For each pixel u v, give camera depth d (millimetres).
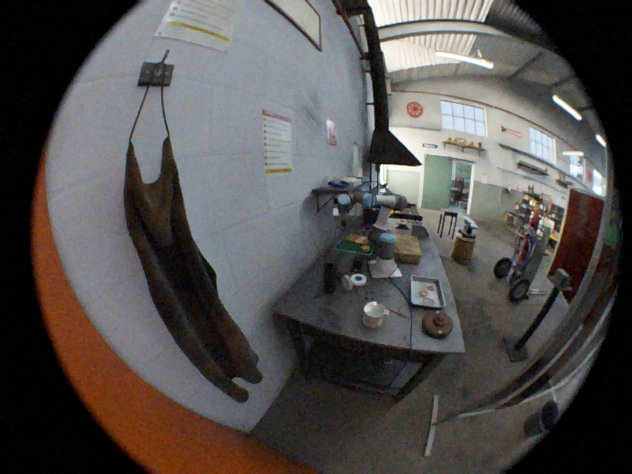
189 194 365
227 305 525
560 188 2317
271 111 587
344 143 1481
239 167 517
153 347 231
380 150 2165
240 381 546
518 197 4117
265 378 726
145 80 115
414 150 5823
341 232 1698
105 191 133
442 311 591
